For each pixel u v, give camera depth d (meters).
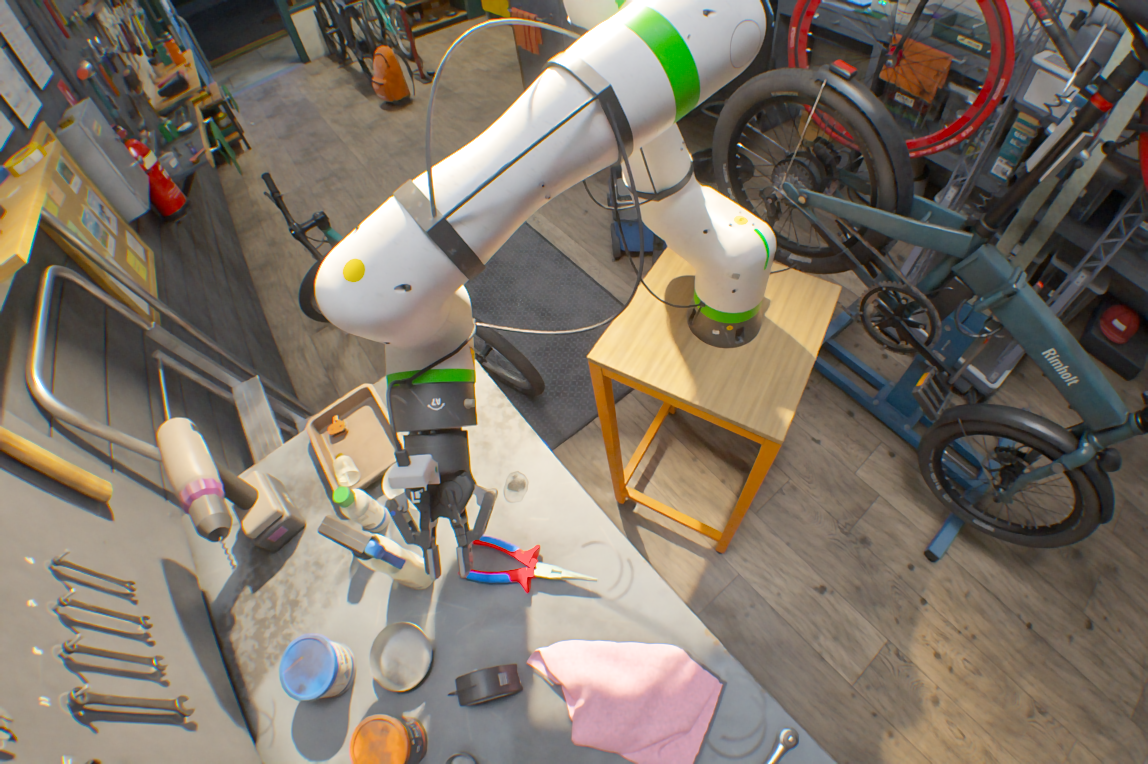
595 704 0.523
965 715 1.217
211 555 0.649
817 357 1.904
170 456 0.504
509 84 3.536
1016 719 1.192
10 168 0.477
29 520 0.365
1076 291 1.334
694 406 0.888
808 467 1.706
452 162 0.401
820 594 1.455
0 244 0.382
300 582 0.634
